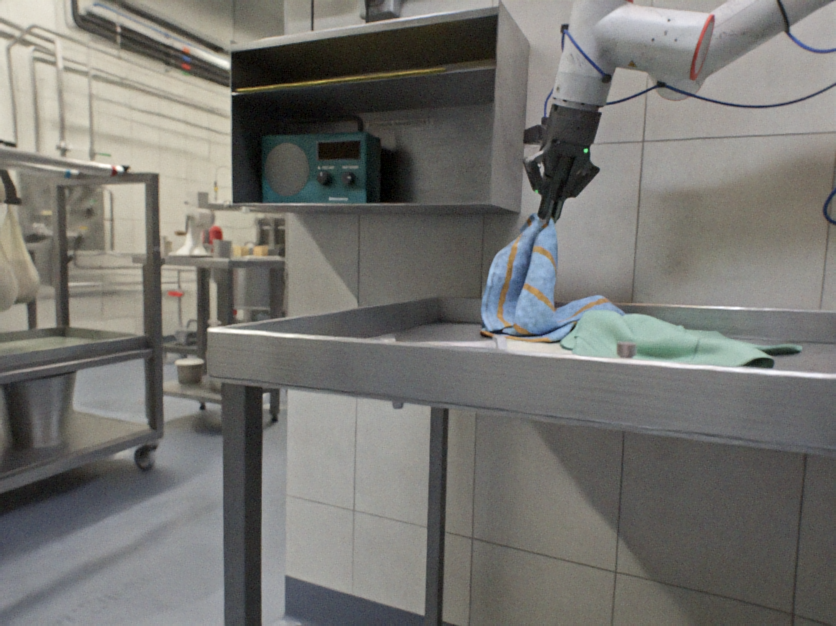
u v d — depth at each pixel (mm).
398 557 1300
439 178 1185
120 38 4601
